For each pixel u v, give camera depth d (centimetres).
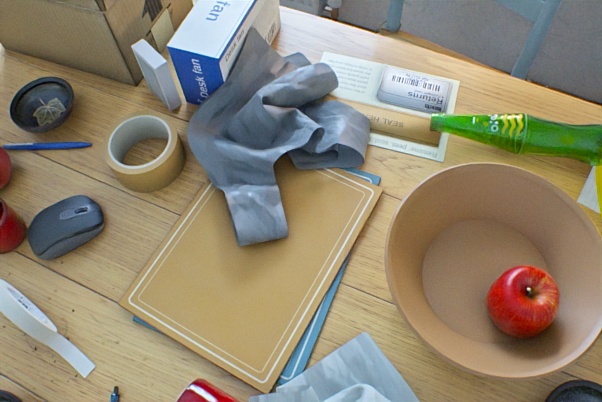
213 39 65.6
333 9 165.1
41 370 57.6
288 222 64.9
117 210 67.3
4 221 60.8
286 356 57.1
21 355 58.4
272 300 60.2
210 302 60.2
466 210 63.9
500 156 69.8
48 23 70.8
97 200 68.1
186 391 50.7
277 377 56.1
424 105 73.8
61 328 59.9
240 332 58.5
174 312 59.7
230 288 61.0
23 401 53.0
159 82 69.3
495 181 62.4
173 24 81.0
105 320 60.3
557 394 52.5
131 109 75.2
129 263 63.7
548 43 149.4
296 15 83.5
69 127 74.0
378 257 63.4
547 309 52.4
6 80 78.9
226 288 61.0
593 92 156.7
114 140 67.7
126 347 58.8
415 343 58.3
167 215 66.8
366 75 76.9
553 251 60.8
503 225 64.0
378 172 69.0
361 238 64.6
